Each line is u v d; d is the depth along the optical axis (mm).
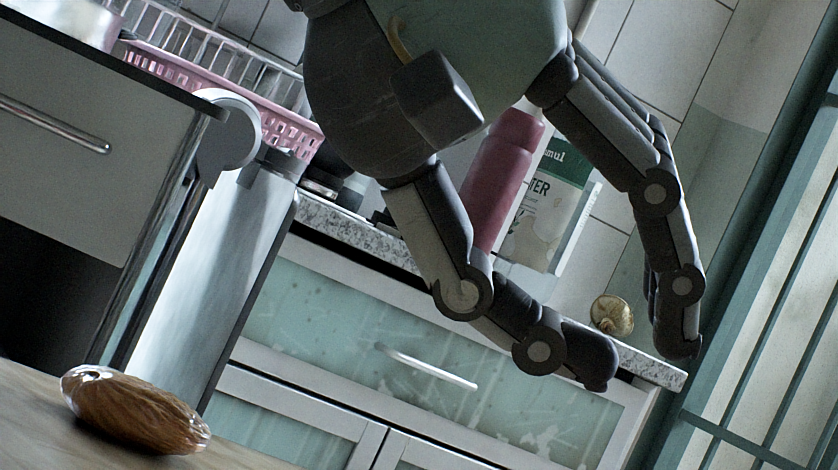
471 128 662
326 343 2580
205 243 1893
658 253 731
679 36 3525
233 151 1801
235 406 2538
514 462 2789
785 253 3791
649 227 729
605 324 2919
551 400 2796
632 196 724
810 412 3925
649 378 2861
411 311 2639
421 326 2652
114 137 1625
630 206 3557
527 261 2880
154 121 1632
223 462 750
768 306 3800
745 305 3596
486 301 760
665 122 3553
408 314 2636
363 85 715
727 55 3603
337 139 732
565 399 2809
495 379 2736
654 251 732
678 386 2893
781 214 3554
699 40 3550
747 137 3570
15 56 1598
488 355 2720
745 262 3544
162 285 1800
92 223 1628
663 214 726
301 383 2576
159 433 683
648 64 3503
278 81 2828
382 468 2674
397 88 653
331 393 2604
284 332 2543
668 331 741
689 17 3527
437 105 648
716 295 3554
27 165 1610
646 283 789
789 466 3336
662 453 3540
